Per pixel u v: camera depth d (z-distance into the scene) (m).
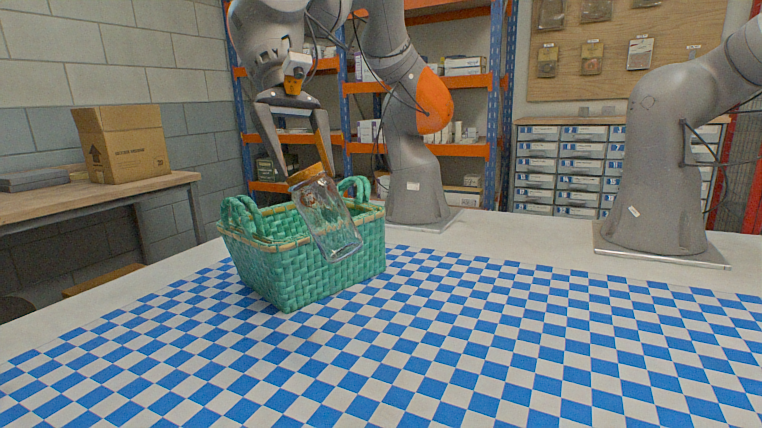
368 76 2.247
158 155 1.824
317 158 3.153
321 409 0.531
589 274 0.886
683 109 0.862
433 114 1.159
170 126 2.389
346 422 0.508
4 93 1.696
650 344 0.635
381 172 2.549
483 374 0.584
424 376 0.585
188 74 2.463
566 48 2.123
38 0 1.769
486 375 0.581
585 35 2.067
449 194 2.221
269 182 2.843
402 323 0.725
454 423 0.499
